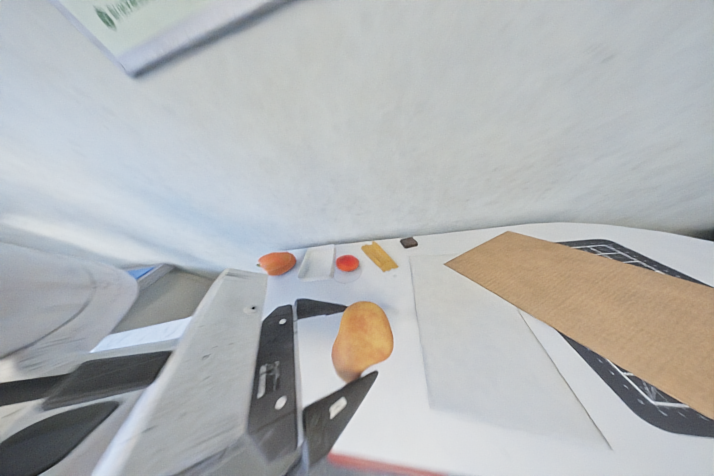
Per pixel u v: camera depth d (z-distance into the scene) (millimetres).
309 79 168
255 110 193
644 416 131
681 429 123
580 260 248
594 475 117
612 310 190
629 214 333
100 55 157
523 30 139
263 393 102
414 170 256
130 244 493
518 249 291
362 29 140
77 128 214
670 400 134
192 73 166
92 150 239
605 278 220
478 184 277
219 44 149
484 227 381
